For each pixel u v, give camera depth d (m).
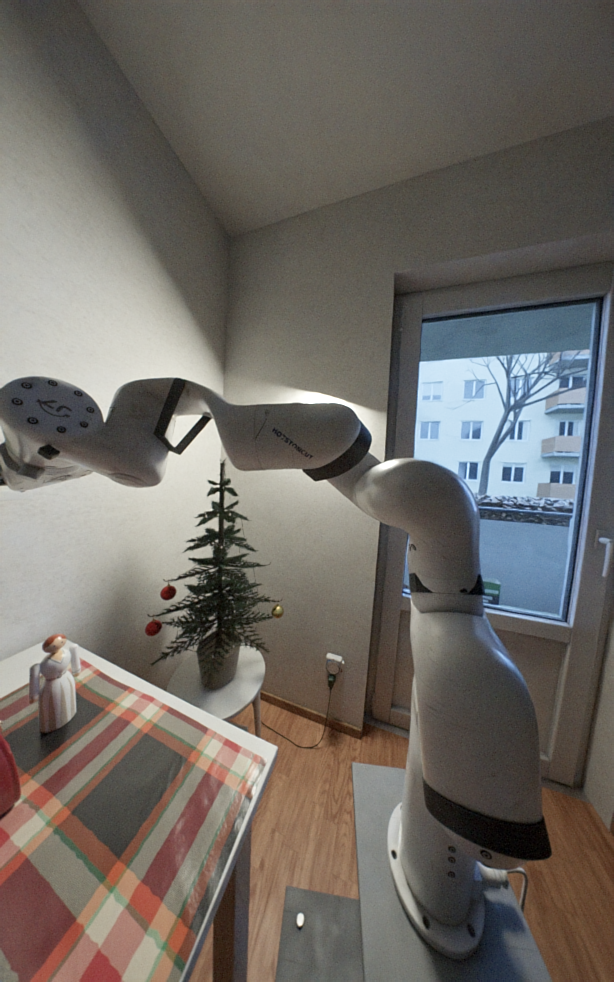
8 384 0.189
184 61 0.609
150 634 0.702
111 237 0.645
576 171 0.687
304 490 1.034
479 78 0.610
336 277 0.950
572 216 0.696
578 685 0.812
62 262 0.552
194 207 0.899
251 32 0.562
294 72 0.621
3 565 0.498
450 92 0.638
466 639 0.197
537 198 0.722
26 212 0.488
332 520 0.997
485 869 0.276
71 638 0.624
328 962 0.494
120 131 0.638
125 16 0.545
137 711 0.406
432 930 0.245
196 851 0.256
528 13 0.514
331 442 0.244
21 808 0.276
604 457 0.768
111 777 0.315
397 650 1.048
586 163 0.678
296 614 1.071
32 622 0.548
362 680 0.980
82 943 0.198
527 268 0.814
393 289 0.880
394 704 1.060
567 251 0.741
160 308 0.806
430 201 0.824
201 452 1.051
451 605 0.242
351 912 0.559
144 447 0.260
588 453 0.803
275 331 1.051
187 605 0.764
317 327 0.986
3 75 0.439
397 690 1.054
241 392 1.122
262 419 0.243
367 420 0.934
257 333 1.082
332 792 0.802
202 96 0.670
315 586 1.034
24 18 0.456
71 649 0.394
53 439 0.206
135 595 0.795
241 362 1.116
